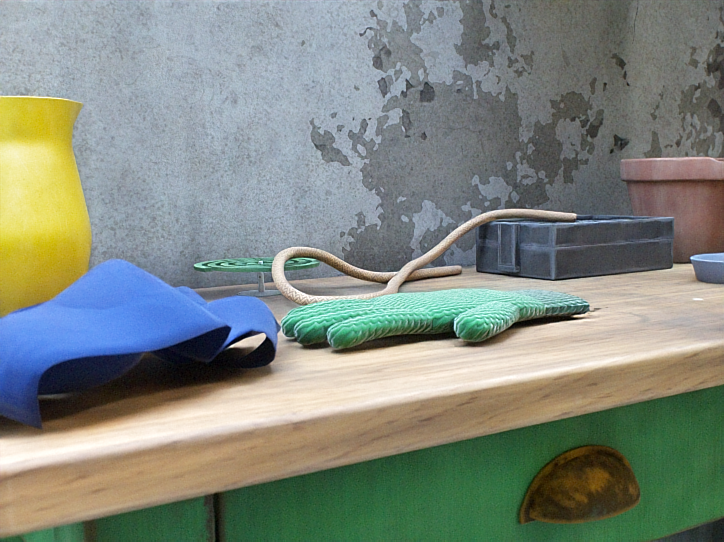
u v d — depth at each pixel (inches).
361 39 40.59
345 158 40.62
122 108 35.12
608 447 23.76
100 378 17.31
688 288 33.94
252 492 18.37
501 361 21.25
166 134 36.13
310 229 39.94
